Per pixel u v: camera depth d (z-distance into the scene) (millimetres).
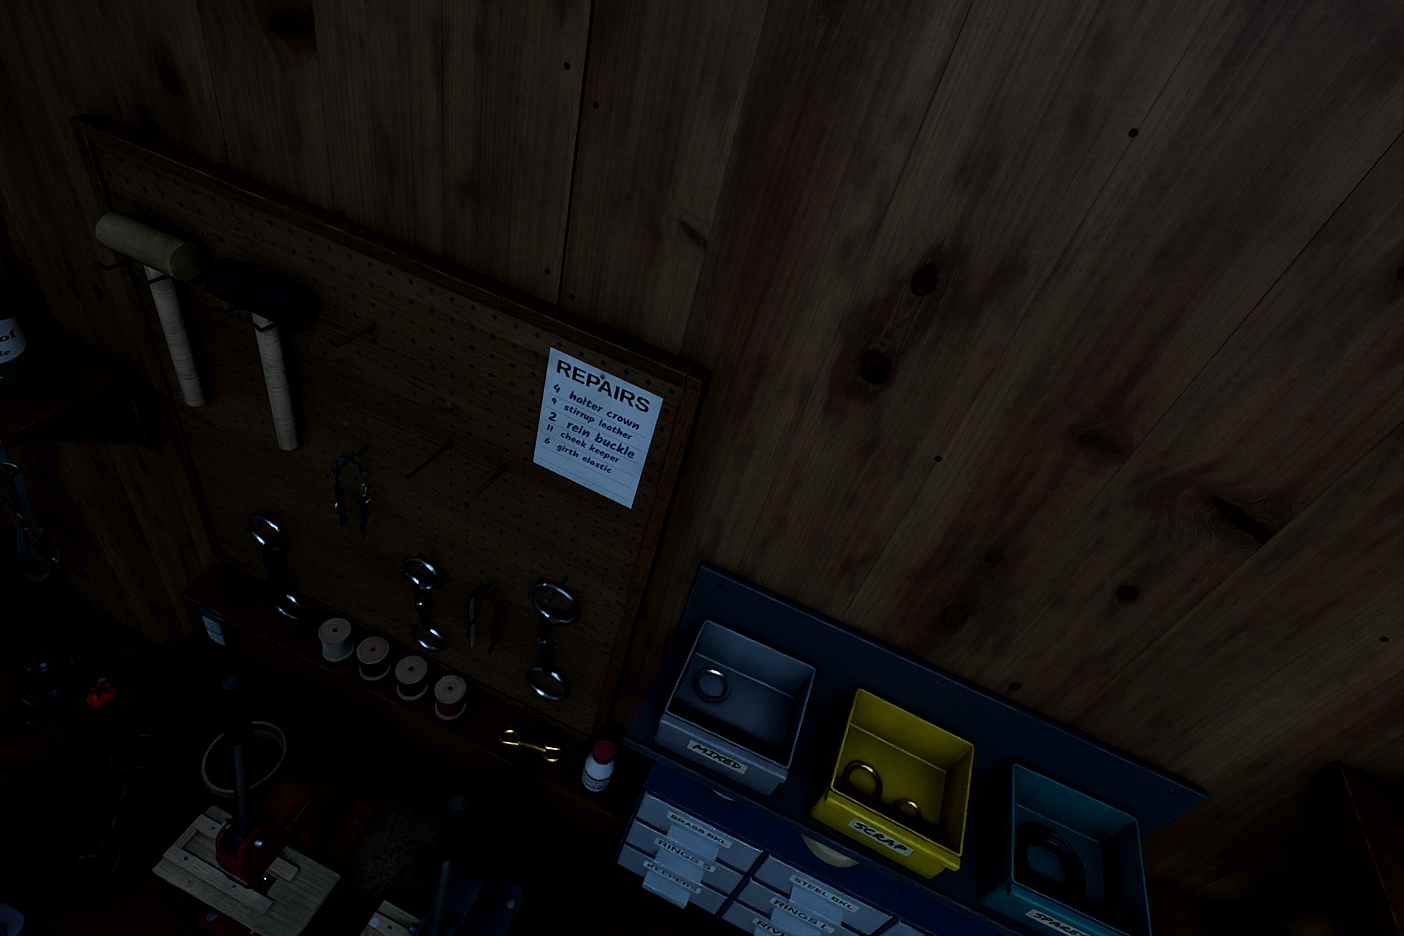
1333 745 713
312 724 1269
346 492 1036
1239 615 669
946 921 899
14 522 1612
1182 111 474
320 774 1064
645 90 589
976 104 512
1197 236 510
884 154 552
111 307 1020
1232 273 516
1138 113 483
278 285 798
